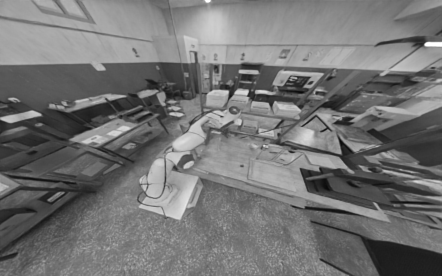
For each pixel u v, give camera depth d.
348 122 1.580
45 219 1.242
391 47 2.632
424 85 3.179
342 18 2.619
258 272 0.970
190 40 3.457
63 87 2.157
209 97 1.049
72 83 2.246
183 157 0.440
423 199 0.803
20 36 1.619
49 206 1.187
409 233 1.221
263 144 1.164
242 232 1.192
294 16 2.795
